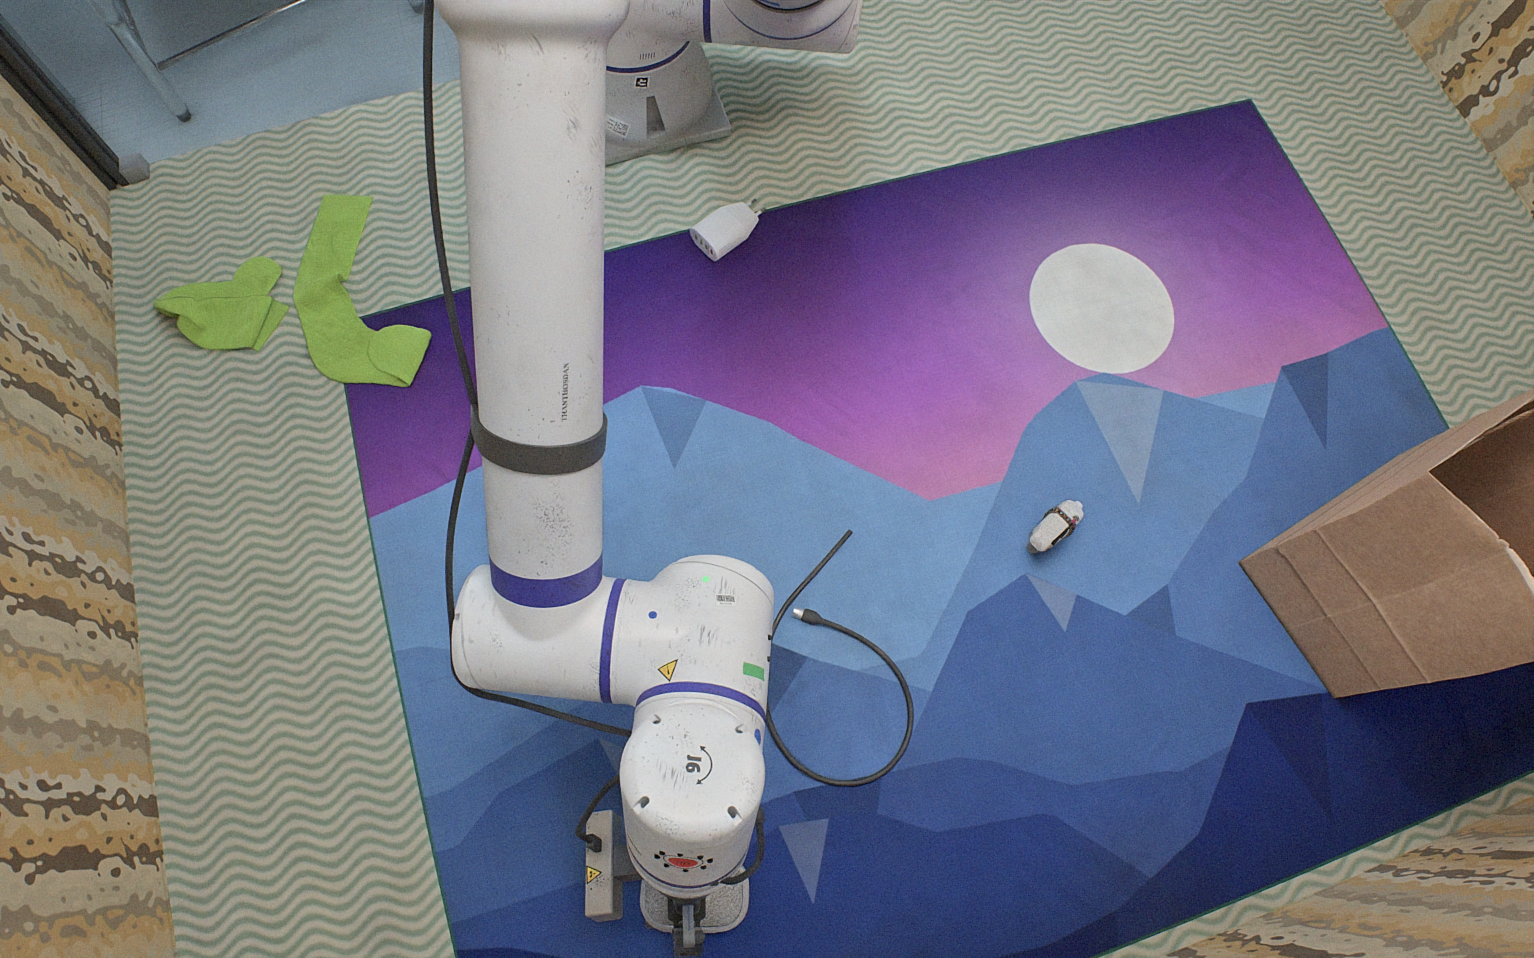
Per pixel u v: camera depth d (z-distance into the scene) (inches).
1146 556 39.99
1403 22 50.51
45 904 28.22
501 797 36.59
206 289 44.36
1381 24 51.01
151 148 84.37
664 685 26.31
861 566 39.83
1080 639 38.77
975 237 45.46
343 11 90.03
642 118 44.96
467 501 40.77
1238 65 49.64
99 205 45.08
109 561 38.01
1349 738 37.30
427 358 43.13
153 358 43.20
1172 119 48.17
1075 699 37.93
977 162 47.02
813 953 34.68
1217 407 42.43
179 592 39.34
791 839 36.10
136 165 45.83
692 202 46.11
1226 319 44.02
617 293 44.29
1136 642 38.72
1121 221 45.88
